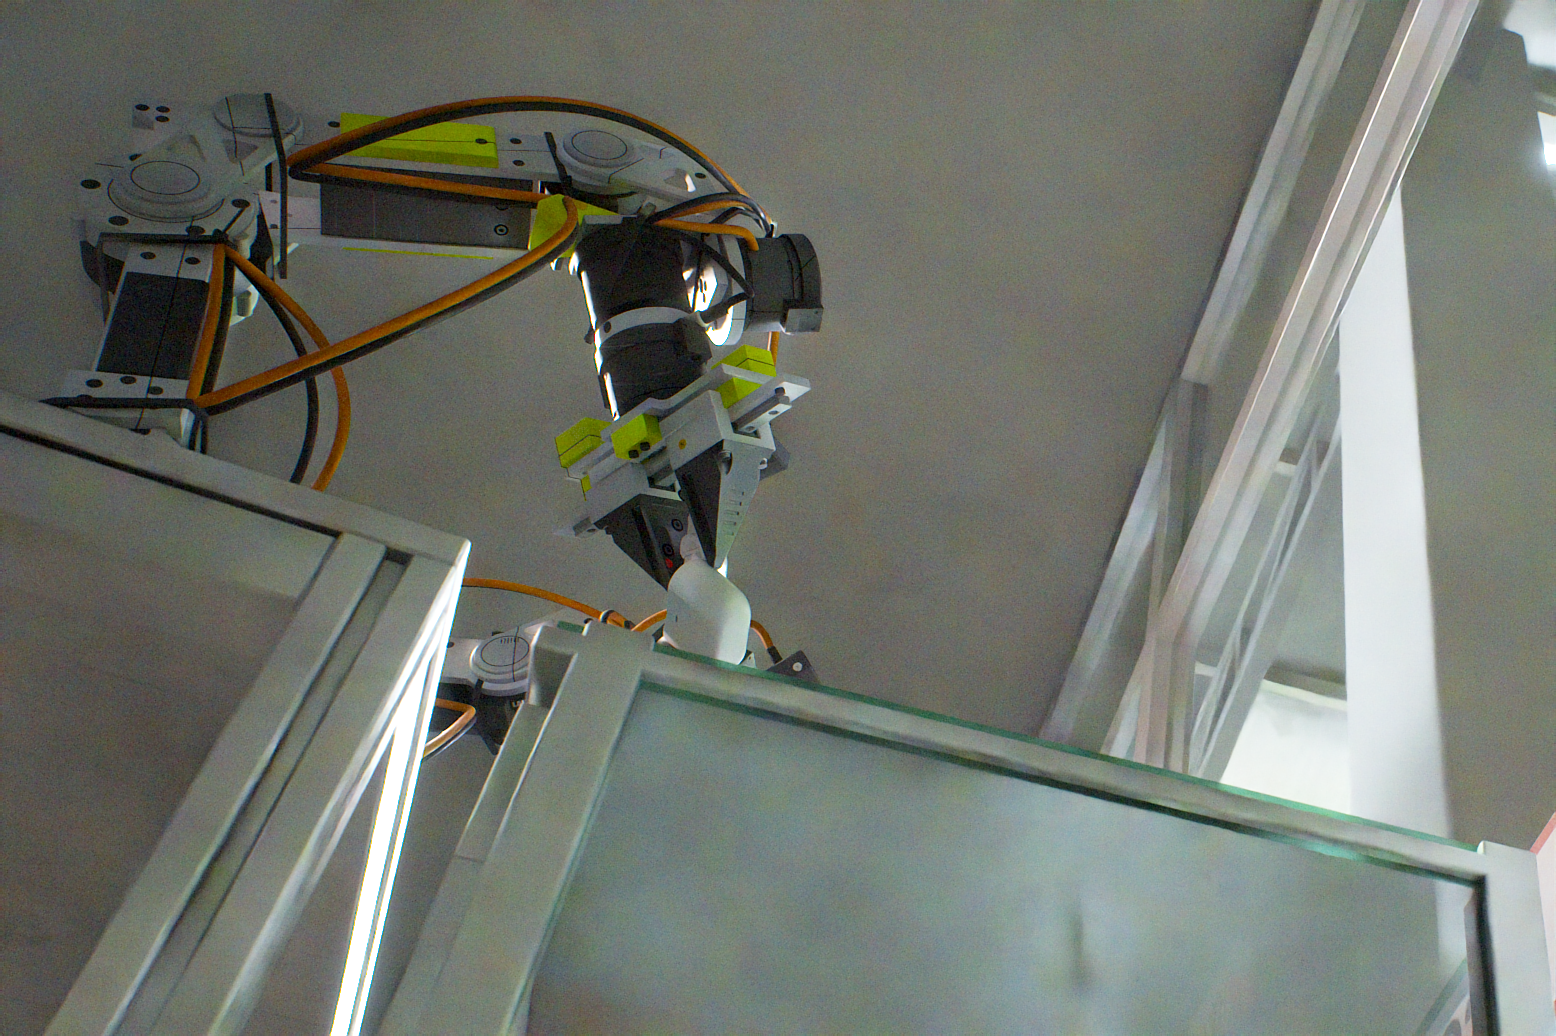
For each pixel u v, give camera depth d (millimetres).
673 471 1101
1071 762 740
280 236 1082
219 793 589
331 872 749
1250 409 1952
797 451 2704
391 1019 600
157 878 562
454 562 692
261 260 1042
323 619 650
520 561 2847
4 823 788
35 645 720
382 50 2305
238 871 575
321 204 1110
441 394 2644
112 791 774
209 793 588
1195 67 2308
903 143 2380
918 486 2744
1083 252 2482
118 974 538
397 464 2727
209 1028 538
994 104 2344
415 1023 601
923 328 2563
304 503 681
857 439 2688
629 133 2375
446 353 2599
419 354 2600
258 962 568
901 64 2310
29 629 715
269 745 608
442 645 725
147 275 963
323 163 1092
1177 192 2422
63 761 763
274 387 912
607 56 2307
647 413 1081
